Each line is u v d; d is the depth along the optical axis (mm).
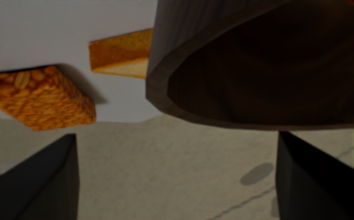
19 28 408
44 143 798
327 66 341
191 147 654
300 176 123
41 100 496
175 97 263
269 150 597
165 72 216
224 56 301
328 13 337
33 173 121
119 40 439
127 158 709
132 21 420
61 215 126
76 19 406
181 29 199
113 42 440
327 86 342
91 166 745
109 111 629
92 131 745
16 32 414
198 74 284
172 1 209
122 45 438
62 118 557
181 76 268
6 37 420
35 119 548
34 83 476
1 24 399
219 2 183
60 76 486
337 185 115
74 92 520
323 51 340
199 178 647
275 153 593
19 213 105
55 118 554
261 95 321
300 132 578
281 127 331
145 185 692
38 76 477
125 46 437
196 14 192
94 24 417
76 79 521
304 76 336
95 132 742
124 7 397
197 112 287
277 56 327
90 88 549
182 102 273
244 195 613
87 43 448
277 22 325
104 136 733
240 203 616
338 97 344
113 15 407
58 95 491
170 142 672
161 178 678
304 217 123
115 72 453
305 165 123
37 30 415
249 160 611
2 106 499
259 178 603
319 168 122
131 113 647
